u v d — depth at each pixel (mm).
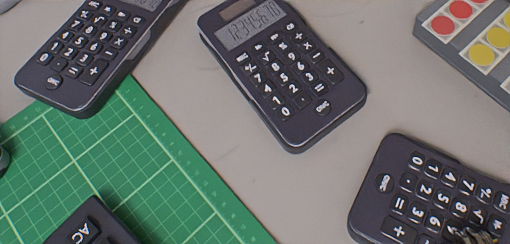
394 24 414
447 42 366
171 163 343
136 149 350
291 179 337
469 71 367
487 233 281
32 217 323
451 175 319
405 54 395
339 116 351
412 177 319
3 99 381
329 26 414
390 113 365
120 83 383
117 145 352
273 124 348
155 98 378
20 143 355
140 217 321
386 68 388
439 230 299
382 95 374
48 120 366
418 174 322
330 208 325
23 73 375
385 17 418
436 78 381
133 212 324
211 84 384
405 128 357
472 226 302
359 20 417
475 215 304
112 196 330
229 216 320
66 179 338
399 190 316
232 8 412
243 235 313
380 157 330
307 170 340
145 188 333
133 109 369
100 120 364
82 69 372
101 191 332
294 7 428
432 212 306
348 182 335
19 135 359
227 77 387
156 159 345
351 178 336
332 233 315
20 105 377
